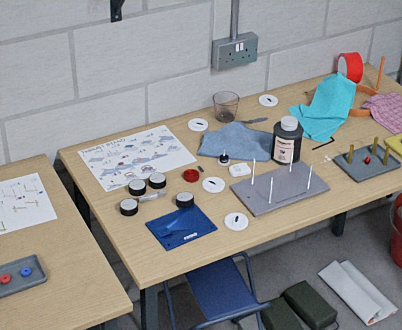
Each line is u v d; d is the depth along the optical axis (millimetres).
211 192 1955
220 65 2180
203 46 2164
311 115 2249
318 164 2071
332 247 2903
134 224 1844
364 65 2548
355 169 2052
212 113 2272
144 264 1730
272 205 1900
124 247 1775
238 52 2188
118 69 2055
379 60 2601
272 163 2069
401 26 2561
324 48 2426
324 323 2535
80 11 1896
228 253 1784
